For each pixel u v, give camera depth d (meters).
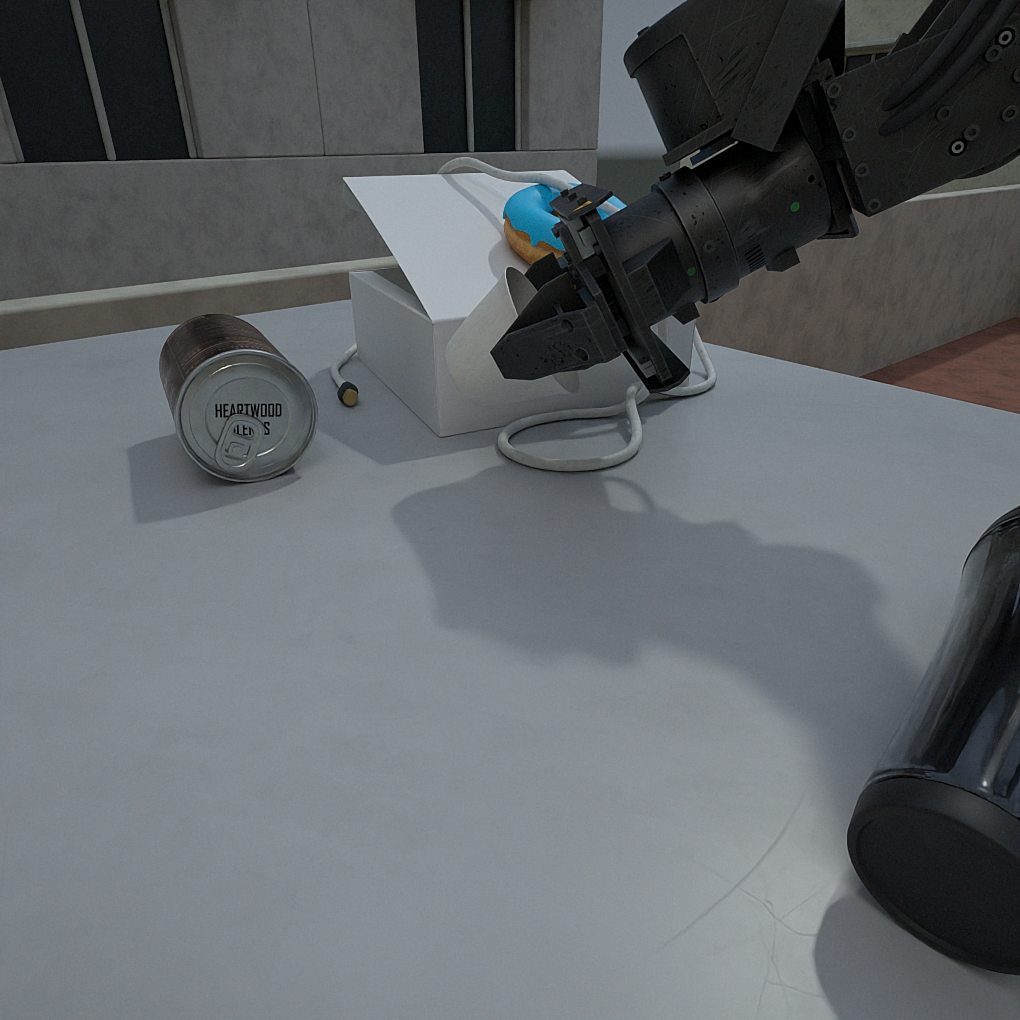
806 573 0.313
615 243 0.328
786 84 0.287
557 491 0.390
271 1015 0.157
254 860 0.191
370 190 0.545
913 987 0.160
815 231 0.329
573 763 0.219
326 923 0.175
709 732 0.230
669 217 0.322
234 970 0.165
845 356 3.365
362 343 0.613
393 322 0.509
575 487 0.394
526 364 0.324
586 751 0.223
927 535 0.341
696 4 0.289
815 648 0.267
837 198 0.319
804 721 0.233
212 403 0.381
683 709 0.239
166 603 0.299
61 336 1.355
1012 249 4.205
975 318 4.221
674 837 0.195
